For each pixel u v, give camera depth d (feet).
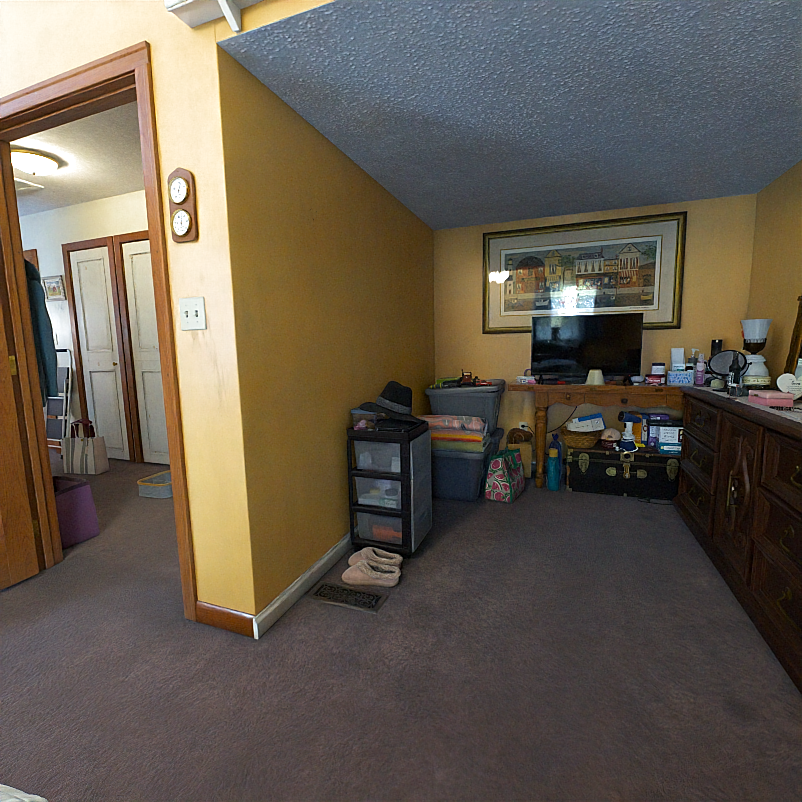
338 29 4.161
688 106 5.653
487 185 8.417
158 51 4.571
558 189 8.711
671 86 5.195
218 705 4.161
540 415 9.898
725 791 3.254
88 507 7.893
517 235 10.852
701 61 4.727
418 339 10.728
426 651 4.853
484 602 5.753
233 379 4.782
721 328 9.641
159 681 4.475
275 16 4.034
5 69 5.477
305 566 6.144
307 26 4.112
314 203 6.101
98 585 6.333
